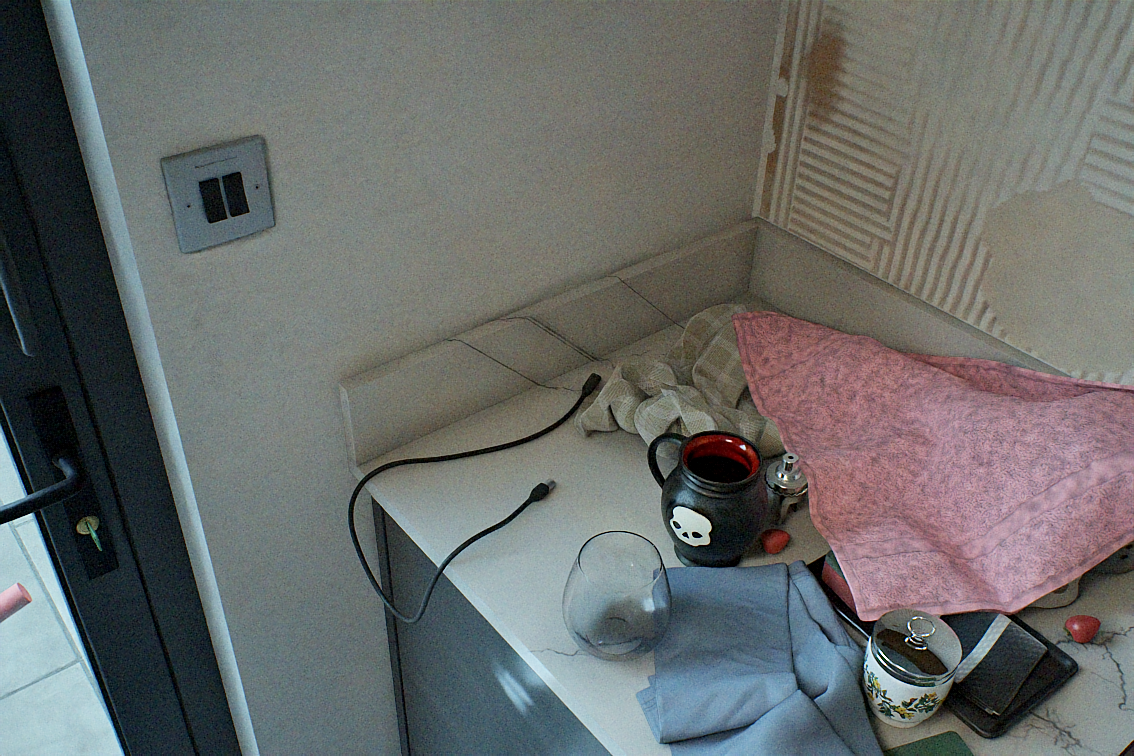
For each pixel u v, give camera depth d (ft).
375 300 3.476
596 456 3.719
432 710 4.156
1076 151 3.319
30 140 2.837
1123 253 3.323
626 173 3.947
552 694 3.160
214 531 3.511
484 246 3.668
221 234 2.973
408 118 3.219
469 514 3.465
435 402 3.742
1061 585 3.061
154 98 2.703
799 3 3.970
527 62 3.405
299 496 3.678
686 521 3.102
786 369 3.943
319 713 4.321
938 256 3.871
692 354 4.120
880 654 2.702
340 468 3.738
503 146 3.509
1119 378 3.482
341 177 3.168
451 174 3.427
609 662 2.987
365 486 3.641
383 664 4.436
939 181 3.760
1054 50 3.265
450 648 3.734
